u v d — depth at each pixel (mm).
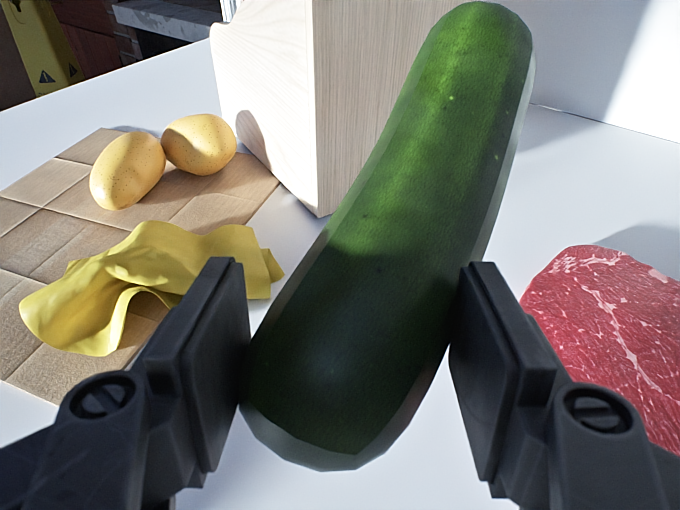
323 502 266
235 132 586
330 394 88
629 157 553
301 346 92
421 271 102
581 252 400
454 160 115
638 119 594
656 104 571
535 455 67
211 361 83
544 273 382
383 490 270
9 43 2342
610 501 50
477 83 122
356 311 95
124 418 62
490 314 83
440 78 124
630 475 53
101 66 1954
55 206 487
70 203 491
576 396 68
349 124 408
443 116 120
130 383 70
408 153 117
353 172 447
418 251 104
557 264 390
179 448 73
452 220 109
